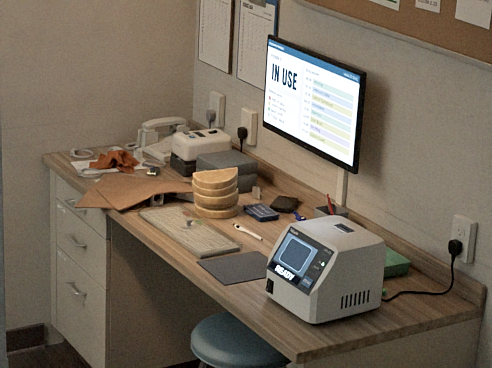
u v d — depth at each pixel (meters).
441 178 3.157
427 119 3.173
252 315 2.956
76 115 4.085
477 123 3.004
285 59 3.564
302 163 3.739
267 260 3.280
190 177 3.908
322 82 3.411
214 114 4.125
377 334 2.899
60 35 3.955
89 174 3.885
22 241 4.133
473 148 3.030
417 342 2.991
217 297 3.082
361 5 3.333
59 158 4.023
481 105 2.981
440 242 3.199
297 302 2.921
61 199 4.034
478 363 3.132
